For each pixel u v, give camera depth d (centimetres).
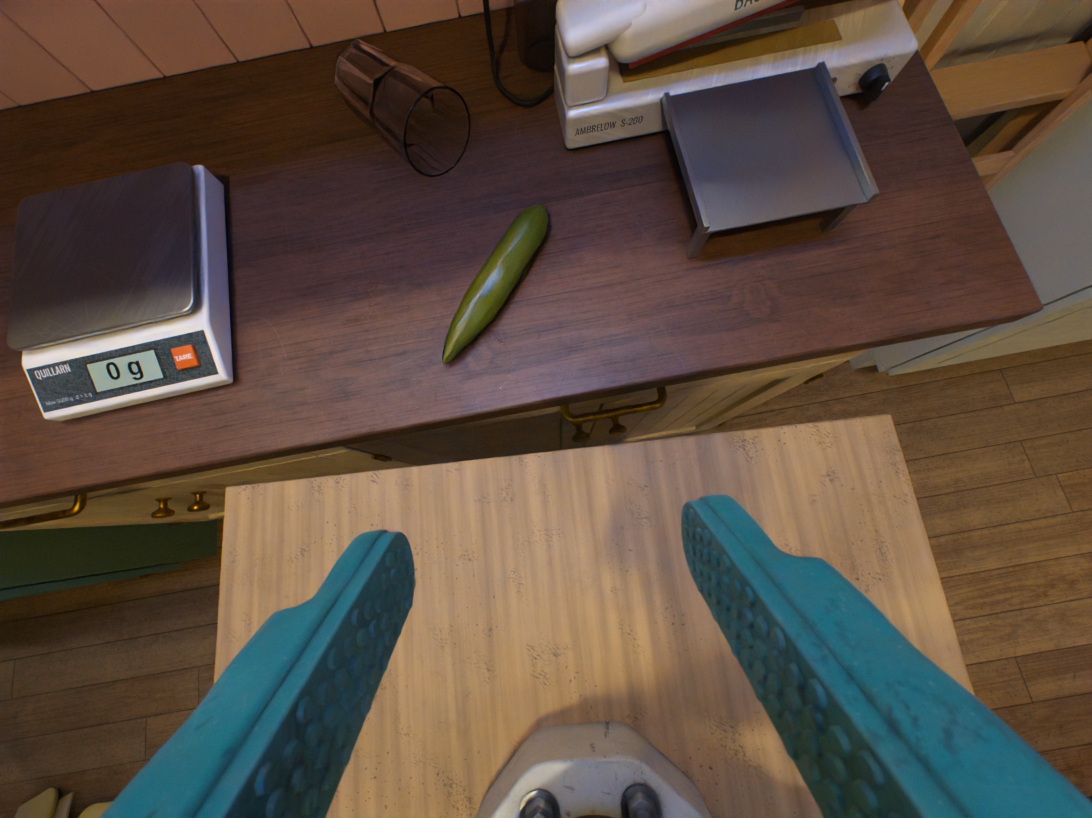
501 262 37.6
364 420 39.0
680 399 72.1
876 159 41.8
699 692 31.4
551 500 35.0
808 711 5.2
